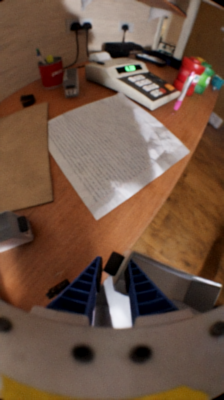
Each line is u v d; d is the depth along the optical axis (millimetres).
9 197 207
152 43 555
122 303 798
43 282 174
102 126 272
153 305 61
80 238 200
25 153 237
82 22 215
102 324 519
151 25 355
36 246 190
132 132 271
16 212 204
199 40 549
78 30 253
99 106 296
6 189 211
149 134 274
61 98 307
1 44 126
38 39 207
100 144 255
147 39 494
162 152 260
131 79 290
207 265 913
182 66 279
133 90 285
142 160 249
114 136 264
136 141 264
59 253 190
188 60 237
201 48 649
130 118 287
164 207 1055
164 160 254
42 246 191
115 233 206
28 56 253
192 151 272
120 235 205
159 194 230
